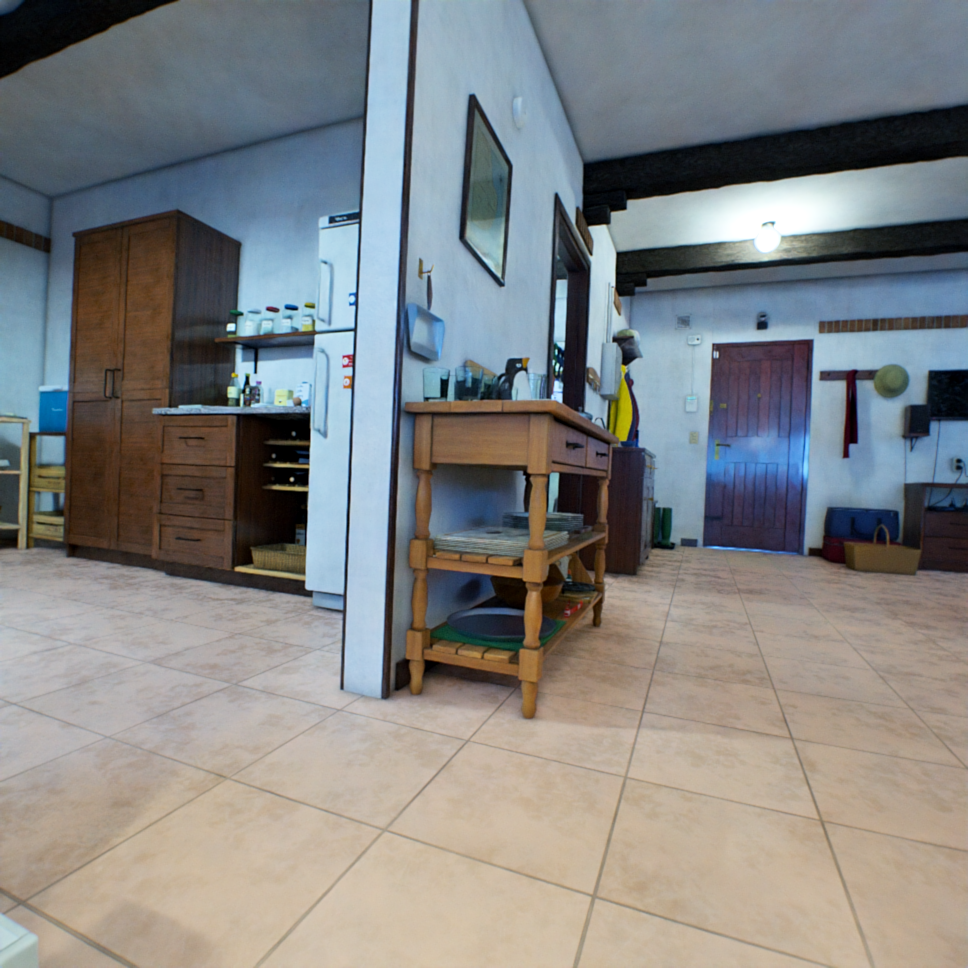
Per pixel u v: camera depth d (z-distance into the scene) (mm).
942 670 1862
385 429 1447
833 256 4122
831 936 720
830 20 2250
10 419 3428
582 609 1941
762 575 3817
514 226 2264
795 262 4273
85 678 1487
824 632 2324
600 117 2965
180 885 765
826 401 5046
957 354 4672
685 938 712
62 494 4017
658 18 2297
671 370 5558
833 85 2624
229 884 773
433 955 672
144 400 3049
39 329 4067
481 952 680
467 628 1600
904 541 4730
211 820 914
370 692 1464
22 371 3976
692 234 4311
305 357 3181
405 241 1436
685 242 4461
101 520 3185
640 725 1358
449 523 1804
